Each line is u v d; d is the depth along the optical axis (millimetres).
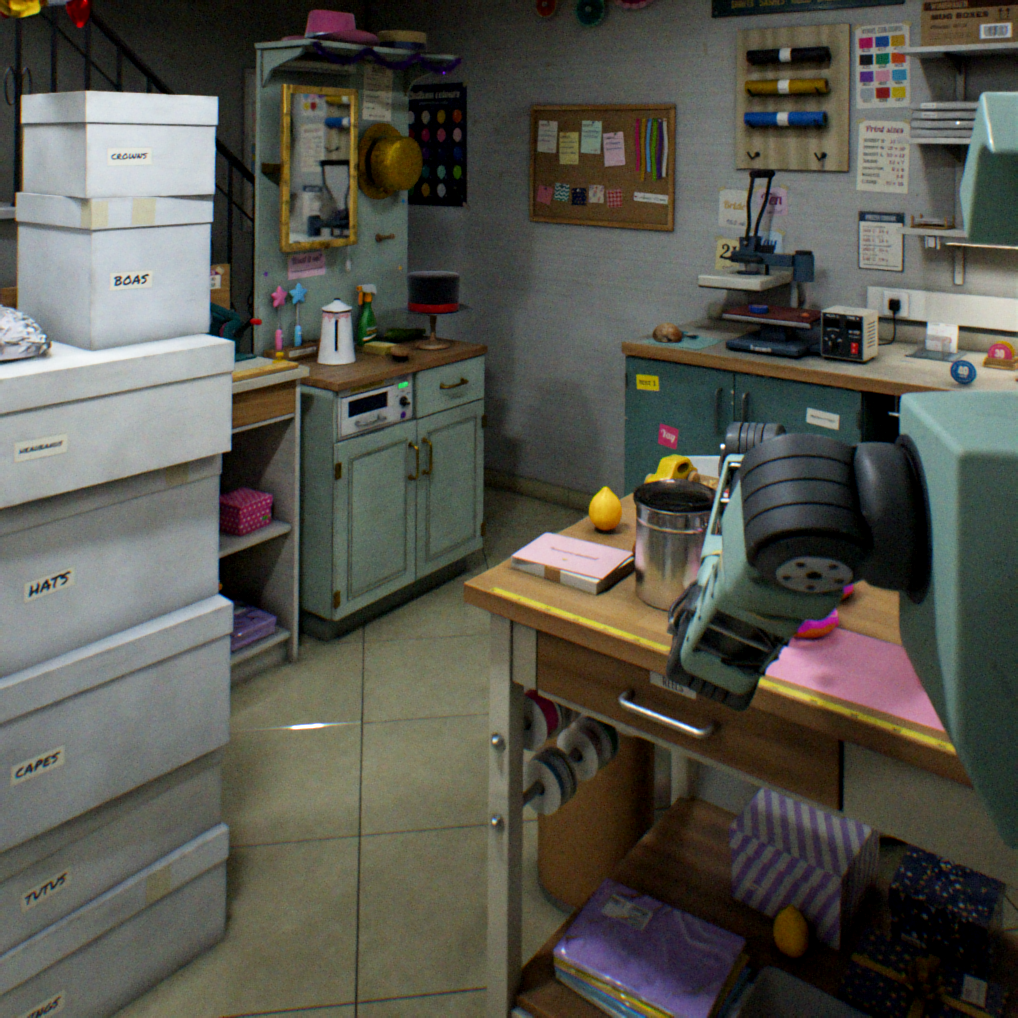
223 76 4450
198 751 1923
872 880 1779
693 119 4048
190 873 1933
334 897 2107
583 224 4342
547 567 1583
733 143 3944
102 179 1882
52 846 1742
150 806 1891
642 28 4191
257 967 1928
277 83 3417
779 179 3831
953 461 690
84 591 1796
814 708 1234
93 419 1764
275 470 3106
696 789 2062
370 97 3769
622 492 4236
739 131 3912
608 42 4289
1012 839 678
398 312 3899
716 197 3986
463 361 3609
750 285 3536
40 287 1986
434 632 3250
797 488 774
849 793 1244
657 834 1931
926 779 1190
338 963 1939
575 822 2061
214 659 1947
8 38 3692
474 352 3644
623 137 4231
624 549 1703
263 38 4625
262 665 3001
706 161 4013
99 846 1812
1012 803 678
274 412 2989
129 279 1923
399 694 2883
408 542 3385
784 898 1712
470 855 2235
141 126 1937
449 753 2607
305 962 1940
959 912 1604
